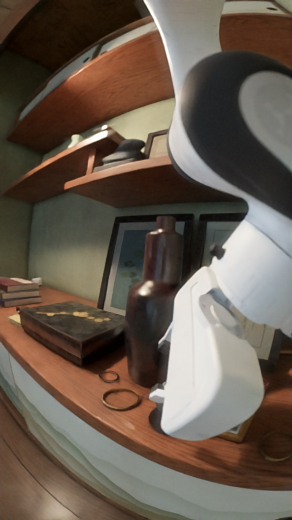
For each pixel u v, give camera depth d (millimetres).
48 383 290
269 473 104
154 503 199
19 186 944
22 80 908
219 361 107
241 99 55
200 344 154
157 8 65
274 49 275
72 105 781
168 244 320
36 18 384
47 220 1227
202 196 619
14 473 287
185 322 201
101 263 944
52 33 617
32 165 1279
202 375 125
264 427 190
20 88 932
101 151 624
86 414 237
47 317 453
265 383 296
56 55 899
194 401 102
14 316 538
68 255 1086
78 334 381
